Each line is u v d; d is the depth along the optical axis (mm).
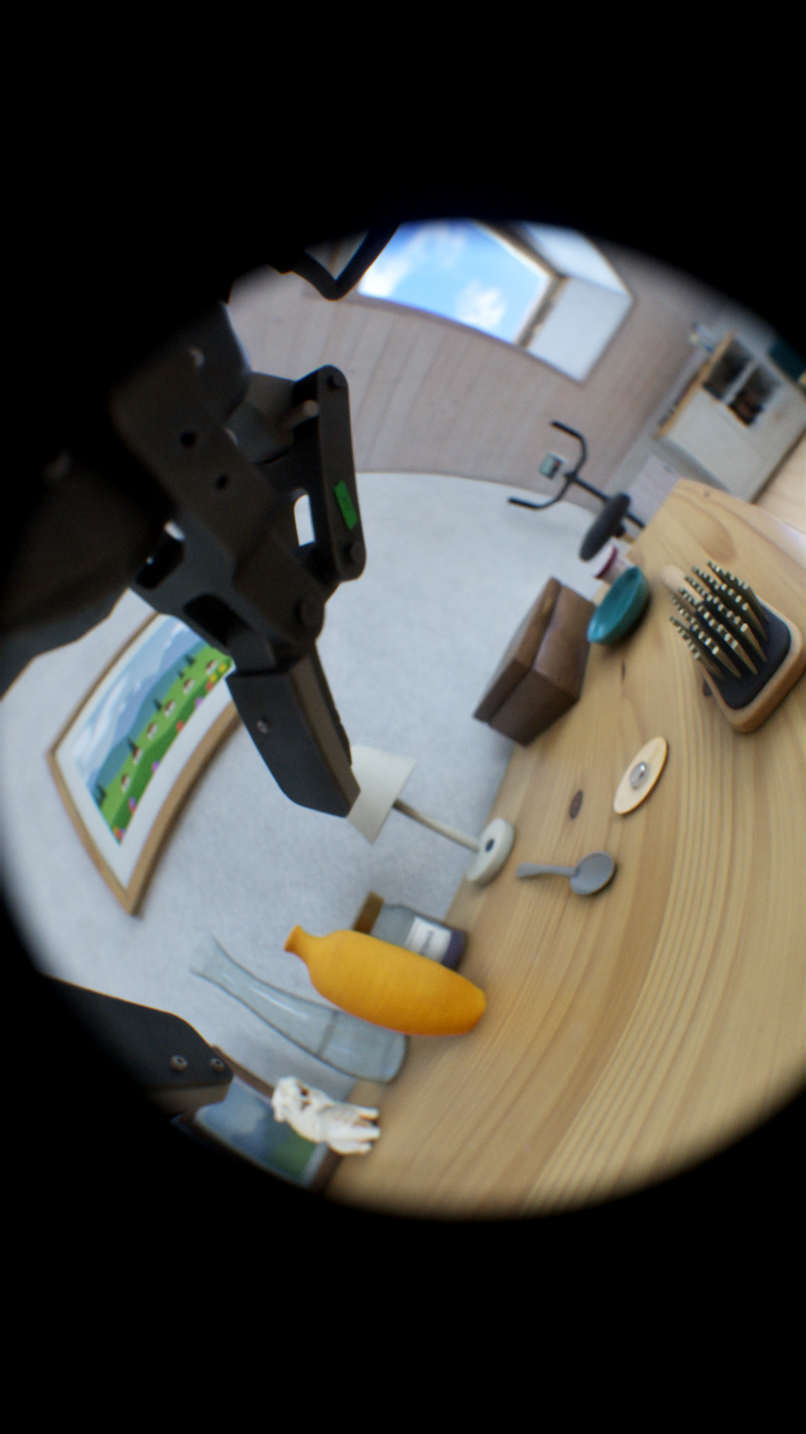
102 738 234
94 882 130
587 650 407
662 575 235
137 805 243
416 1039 179
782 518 661
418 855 416
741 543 132
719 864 86
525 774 408
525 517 1196
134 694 306
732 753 109
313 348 303
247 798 360
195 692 375
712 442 769
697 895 87
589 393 855
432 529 859
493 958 201
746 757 98
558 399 901
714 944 61
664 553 281
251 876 309
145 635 356
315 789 65
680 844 116
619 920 122
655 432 1108
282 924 293
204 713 370
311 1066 163
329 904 336
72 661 220
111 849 177
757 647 84
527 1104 51
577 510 1698
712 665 113
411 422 872
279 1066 139
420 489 1036
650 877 123
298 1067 152
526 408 948
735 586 98
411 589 676
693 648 118
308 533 680
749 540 121
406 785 461
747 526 123
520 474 1419
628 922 116
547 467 990
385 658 559
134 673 318
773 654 81
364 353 418
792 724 73
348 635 556
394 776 300
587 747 279
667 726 175
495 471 1344
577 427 1127
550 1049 82
